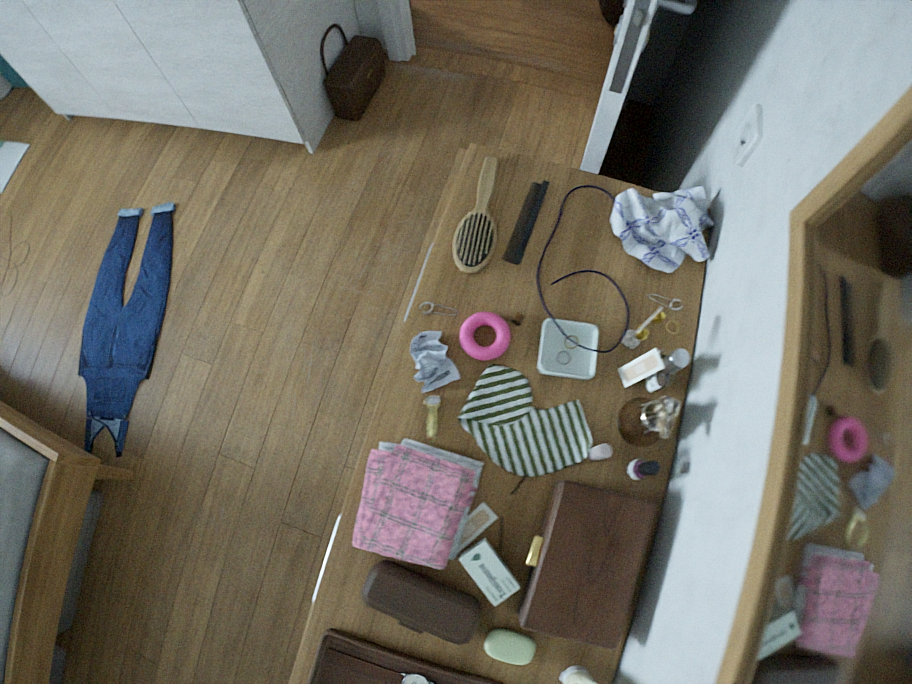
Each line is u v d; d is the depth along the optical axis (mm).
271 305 1646
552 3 2047
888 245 308
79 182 1845
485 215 808
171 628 1344
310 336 1611
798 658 277
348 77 1664
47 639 1093
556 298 777
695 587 502
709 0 1120
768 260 555
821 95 468
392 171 1782
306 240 1711
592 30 1989
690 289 777
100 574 1389
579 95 1873
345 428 1525
